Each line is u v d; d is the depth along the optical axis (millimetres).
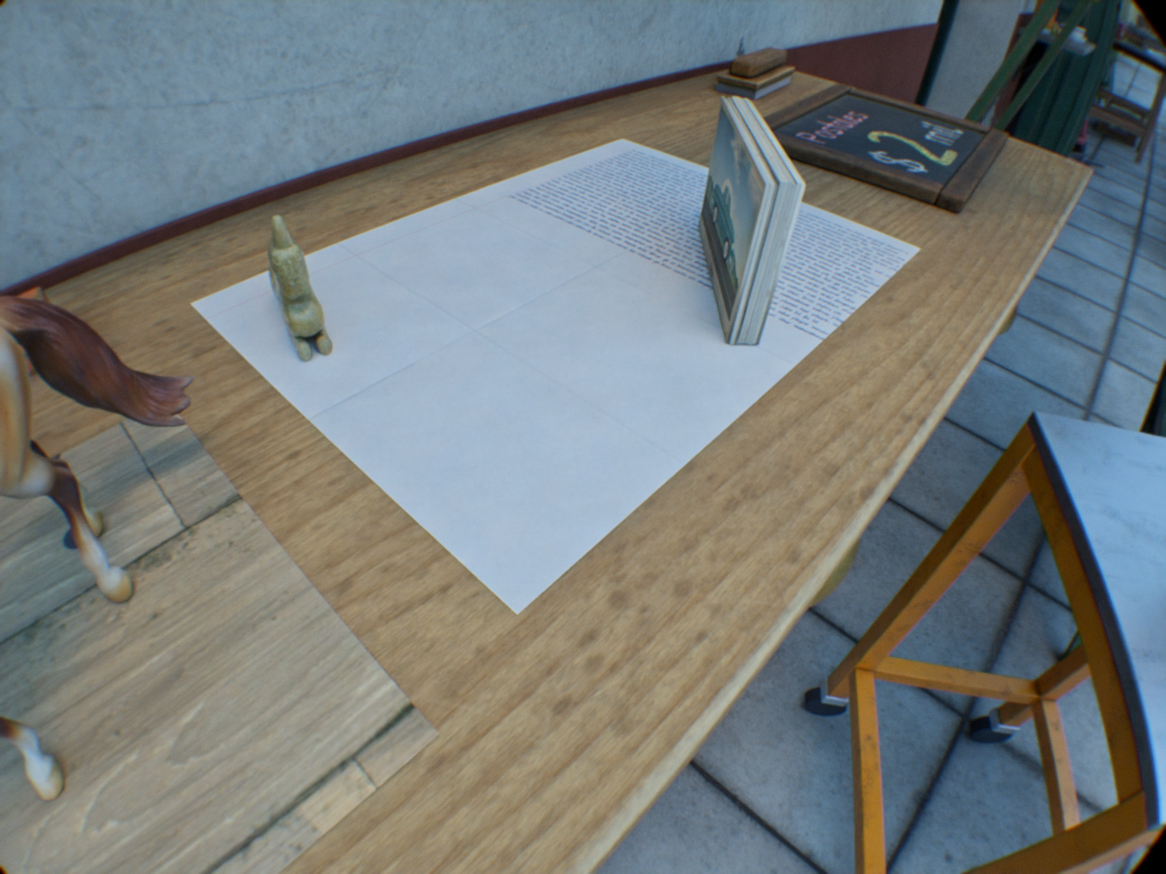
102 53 333
